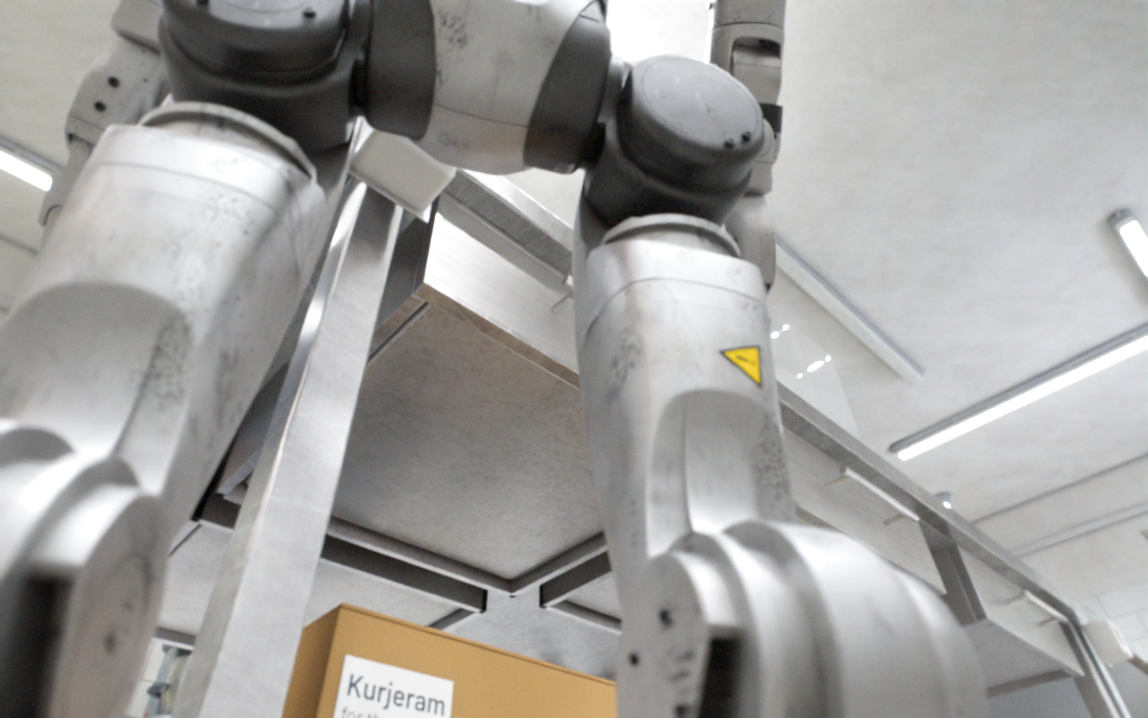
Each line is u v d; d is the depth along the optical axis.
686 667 0.183
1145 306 3.607
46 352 0.230
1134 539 4.480
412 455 0.781
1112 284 3.486
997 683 1.437
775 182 2.995
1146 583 4.331
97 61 0.445
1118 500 4.639
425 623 1.134
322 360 0.459
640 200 0.389
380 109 0.379
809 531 0.208
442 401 0.712
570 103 0.381
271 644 0.345
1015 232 3.228
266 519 0.376
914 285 3.459
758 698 0.165
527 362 0.671
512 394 0.706
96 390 0.228
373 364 0.667
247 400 0.298
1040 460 4.660
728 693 0.178
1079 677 1.439
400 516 0.880
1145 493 4.546
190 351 0.243
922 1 2.456
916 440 4.393
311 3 0.336
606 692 0.522
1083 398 4.170
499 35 0.359
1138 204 3.127
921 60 2.613
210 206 0.272
